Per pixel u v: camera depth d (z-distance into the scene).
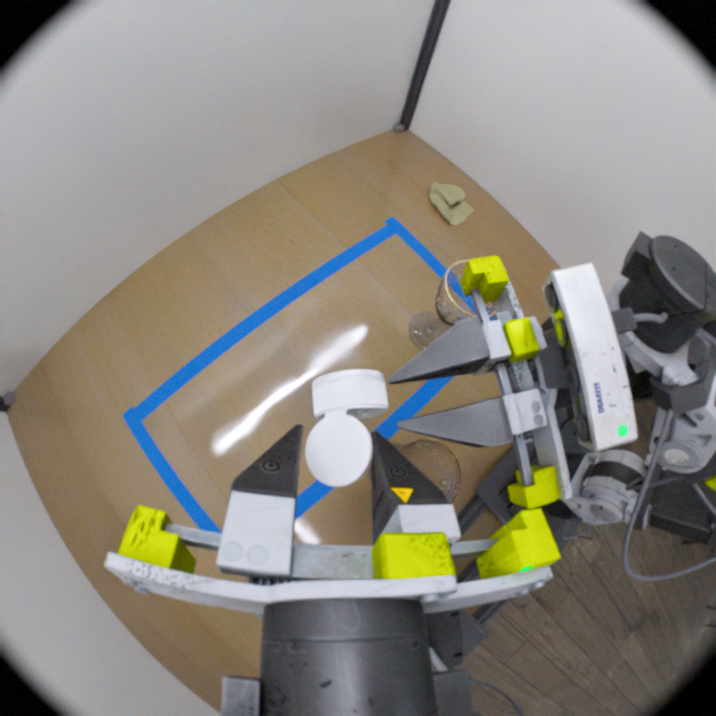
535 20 0.230
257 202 0.485
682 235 0.289
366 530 0.378
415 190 0.536
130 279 0.420
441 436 0.164
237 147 0.382
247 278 0.446
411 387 0.436
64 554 0.282
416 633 0.066
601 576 1.057
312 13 0.238
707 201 0.222
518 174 0.479
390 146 0.565
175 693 0.239
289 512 0.095
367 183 0.525
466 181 0.566
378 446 0.155
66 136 0.180
